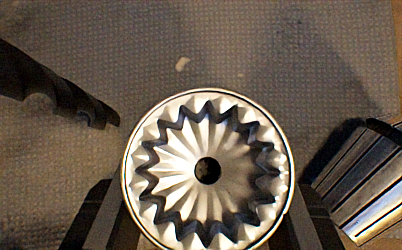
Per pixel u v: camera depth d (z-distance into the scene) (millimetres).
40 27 150
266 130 95
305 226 87
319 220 95
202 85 146
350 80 145
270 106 144
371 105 144
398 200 111
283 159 94
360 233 115
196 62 147
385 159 112
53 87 82
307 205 100
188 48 148
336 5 149
